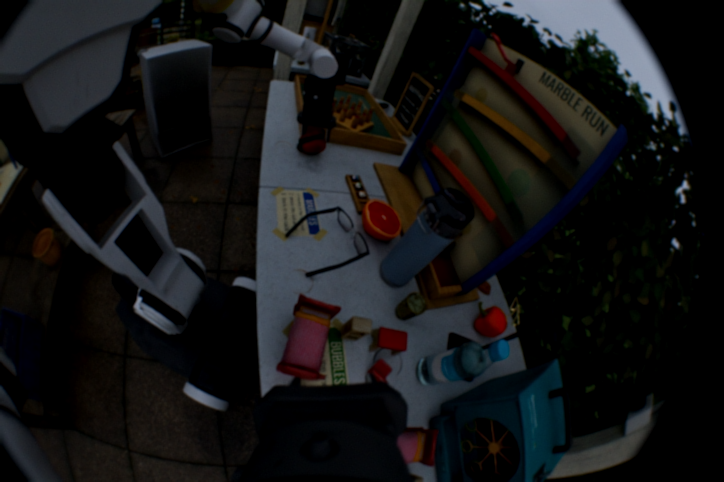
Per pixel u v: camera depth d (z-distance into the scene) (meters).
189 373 0.748
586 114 0.192
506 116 0.393
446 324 0.508
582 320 0.367
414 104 0.941
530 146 0.318
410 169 0.788
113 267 0.294
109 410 0.601
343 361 0.411
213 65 3.068
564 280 0.474
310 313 0.381
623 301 0.233
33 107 0.065
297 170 0.686
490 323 0.470
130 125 1.266
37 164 0.114
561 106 0.244
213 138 1.845
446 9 0.829
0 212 0.242
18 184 0.335
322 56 0.462
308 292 0.478
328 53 0.482
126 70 0.168
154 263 0.445
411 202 0.708
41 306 0.567
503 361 0.476
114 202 0.309
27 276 0.685
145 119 1.839
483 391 0.340
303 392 0.158
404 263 0.462
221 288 0.993
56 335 0.650
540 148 0.296
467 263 0.547
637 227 0.214
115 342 0.811
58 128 0.112
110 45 0.113
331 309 0.375
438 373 0.358
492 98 0.420
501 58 0.353
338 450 0.072
